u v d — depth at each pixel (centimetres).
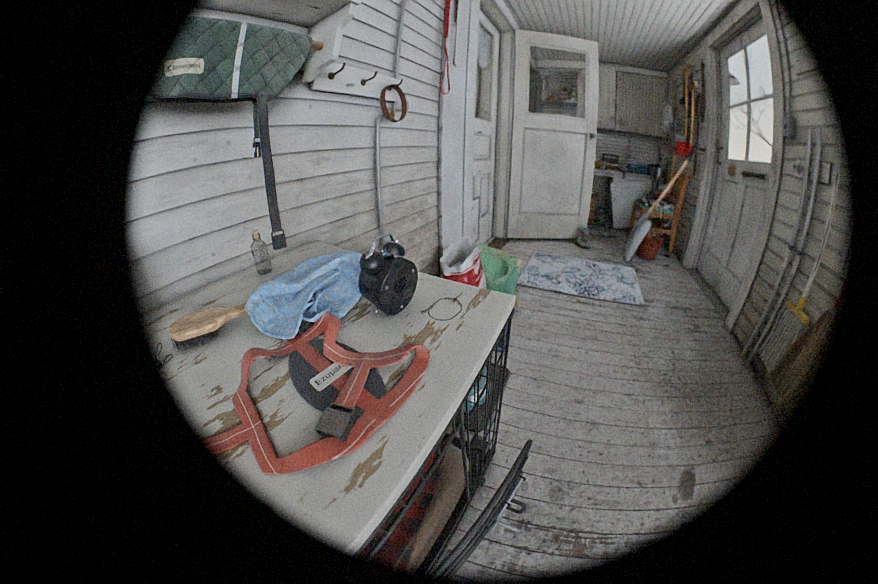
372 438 16.8
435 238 132.5
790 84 53.4
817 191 46.3
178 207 25.9
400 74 87.0
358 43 64.0
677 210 208.9
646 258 208.4
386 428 18.2
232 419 12.0
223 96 25.4
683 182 202.1
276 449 11.8
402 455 15.7
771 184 80.0
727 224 139.1
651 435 57.6
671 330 113.7
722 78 132.0
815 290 42.4
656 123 273.0
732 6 79.3
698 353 91.8
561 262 203.9
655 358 95.6
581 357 103.1
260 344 24.0
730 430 45.5
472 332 34.4
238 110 35.9
